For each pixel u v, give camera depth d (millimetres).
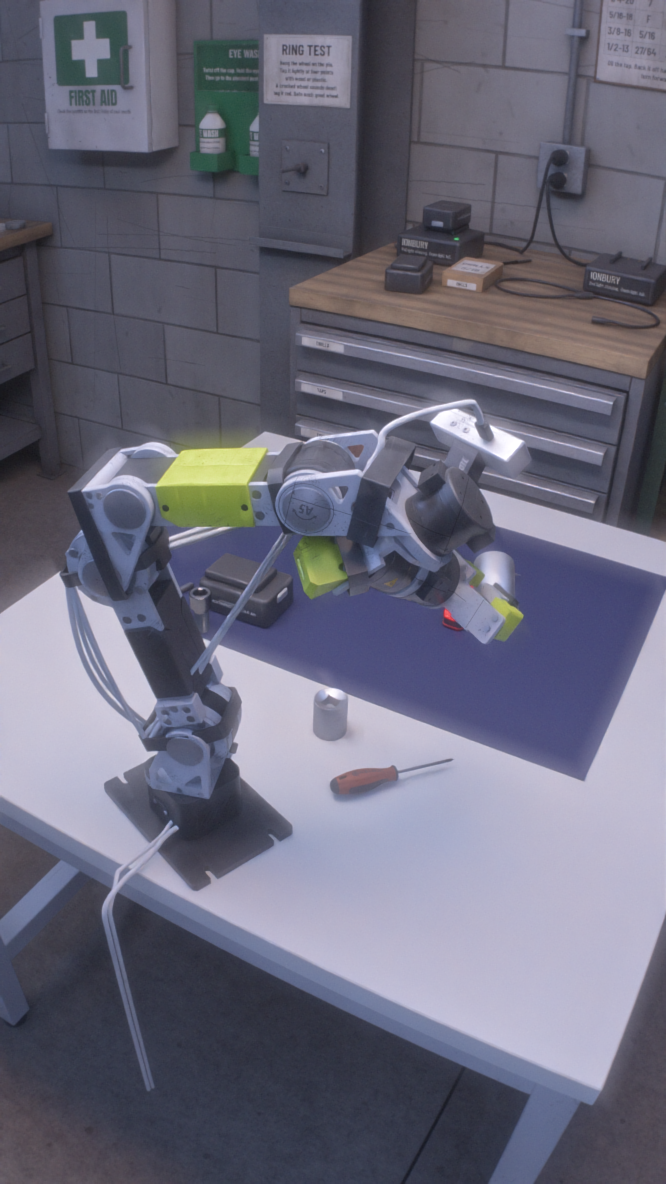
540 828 961
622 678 1167
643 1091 1404
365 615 1277
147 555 775
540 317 1637
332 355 1761
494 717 1105
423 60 1994
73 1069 1442
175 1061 1467
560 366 1561
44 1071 1434
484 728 1089
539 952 829
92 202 2678
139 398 2978
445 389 1676
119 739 1069
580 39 1796
